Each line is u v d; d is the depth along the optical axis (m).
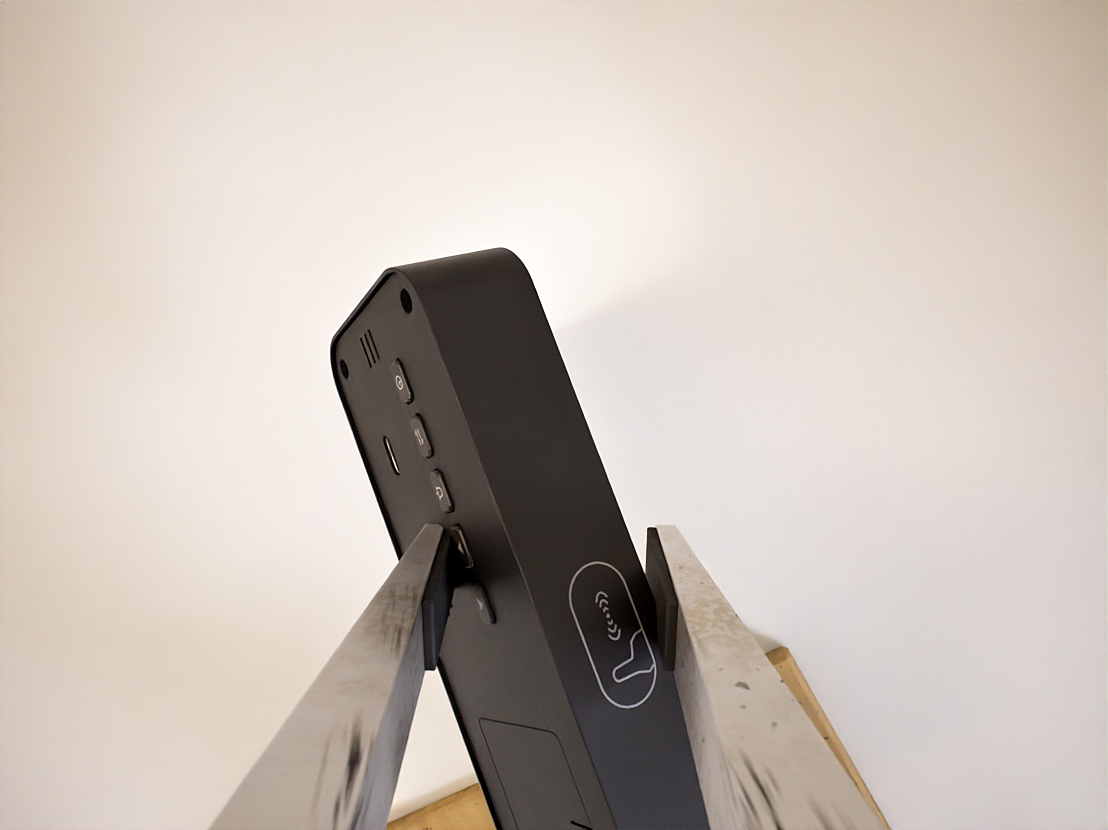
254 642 0.331
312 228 0.300
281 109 0.295
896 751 0.290
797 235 0.270
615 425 0.291
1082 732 0.278
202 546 0.329
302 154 0.296
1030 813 0.285
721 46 0.265
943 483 0.274
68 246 0.319
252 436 0.317
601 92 0.274
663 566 0.154
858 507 0.280
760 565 0.289
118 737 0.351
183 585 0.333
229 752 0.341
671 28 0.267
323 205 0.298
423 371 0.156
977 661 0.281
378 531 0.314
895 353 0.270
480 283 0.154
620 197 0.278
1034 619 0.275
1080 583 0.271
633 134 0.275
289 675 0.330
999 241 0.259
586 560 0.150
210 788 0.346
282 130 0.296
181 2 0.296
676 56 0.268
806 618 0.289
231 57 0.296
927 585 0.280
